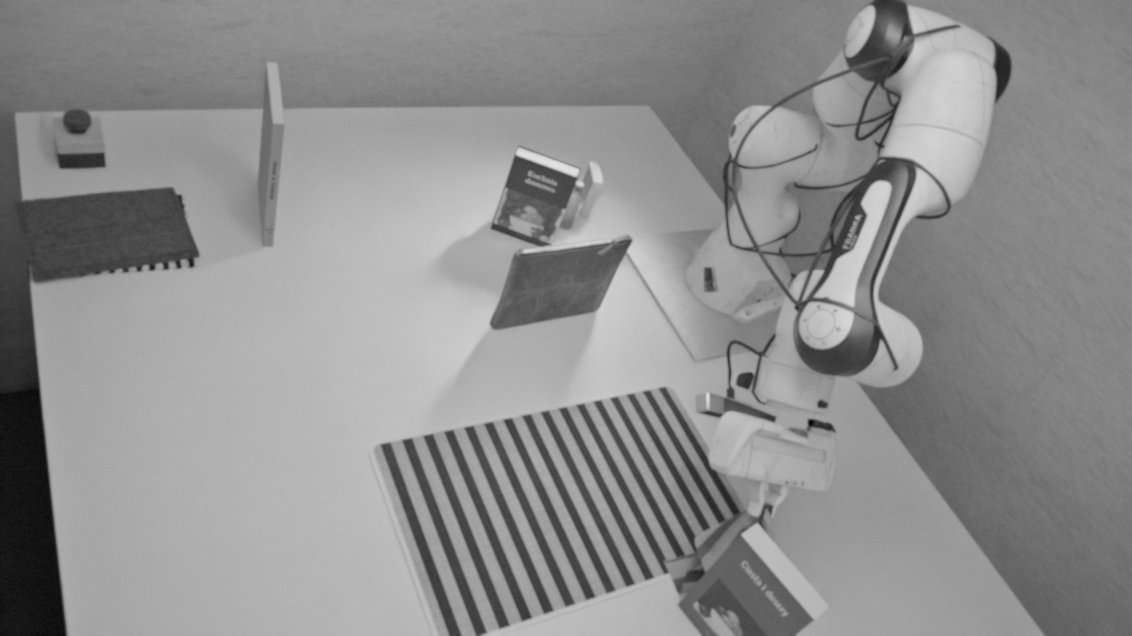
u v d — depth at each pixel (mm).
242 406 1188
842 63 1249
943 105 995
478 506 1191
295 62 1723
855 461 1471
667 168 1904
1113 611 1527
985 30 1609
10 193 1674
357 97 1849
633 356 1481
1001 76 1090
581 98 2125
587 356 1448
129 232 1311
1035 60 1534
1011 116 1586
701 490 1326
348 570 1077
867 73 1098
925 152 990
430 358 1344
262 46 1666
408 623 1055
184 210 1386
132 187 1396
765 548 1043
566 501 1239
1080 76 1469
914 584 1330
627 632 1133
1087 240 1493
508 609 1103
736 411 1166
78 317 1203
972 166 1004
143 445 1105
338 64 1768
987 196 1649
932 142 992
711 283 1596
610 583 1172
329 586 1056
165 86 1644
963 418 1753
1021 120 1571
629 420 1378
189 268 1320
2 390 2053
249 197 1461
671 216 1788
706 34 2136
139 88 1624
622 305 1559
